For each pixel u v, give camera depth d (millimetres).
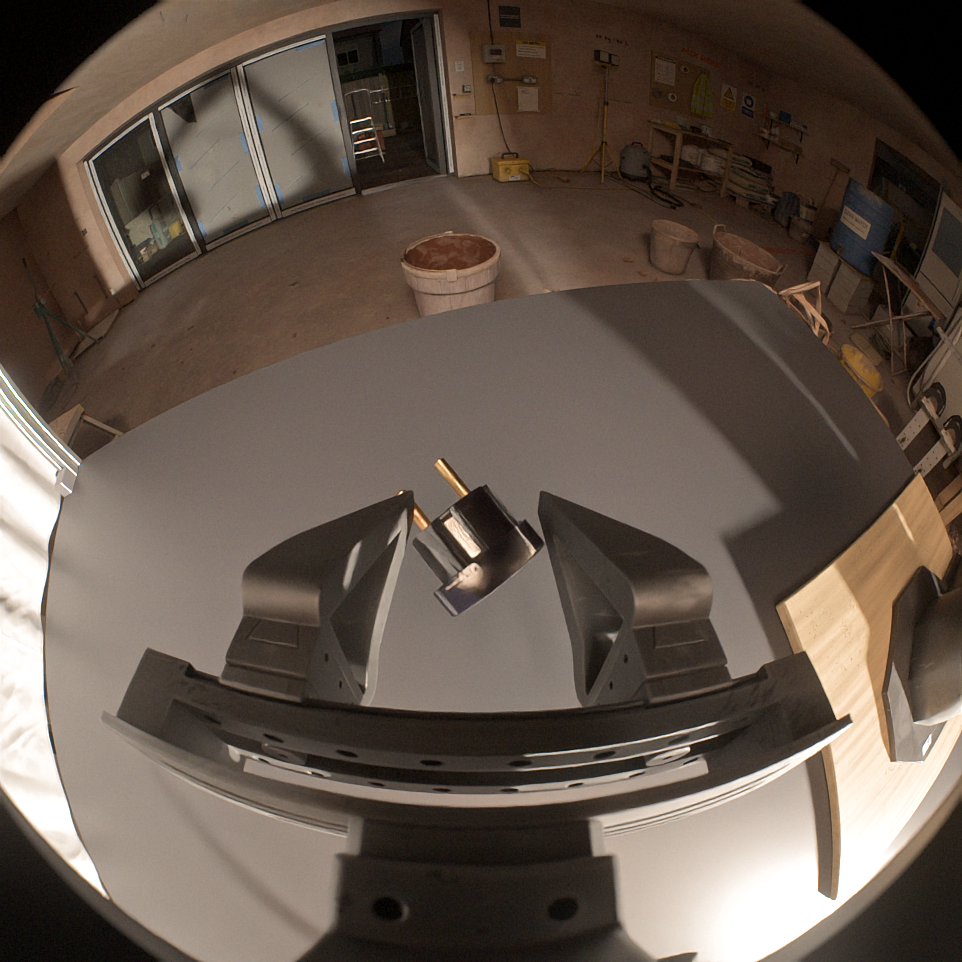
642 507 275
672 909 108
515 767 56
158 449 340
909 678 136
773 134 2370
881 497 255
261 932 89
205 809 156
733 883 107
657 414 320
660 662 63
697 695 58
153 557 270
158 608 244
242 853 140
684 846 141
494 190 2802
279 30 1067
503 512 145
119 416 1623
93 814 106
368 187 3235
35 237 1149
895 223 2066
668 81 2141
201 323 2006
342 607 108
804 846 104
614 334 379
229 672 59
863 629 184
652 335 379
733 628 220
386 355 377
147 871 91
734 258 1523
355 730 54
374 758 54
